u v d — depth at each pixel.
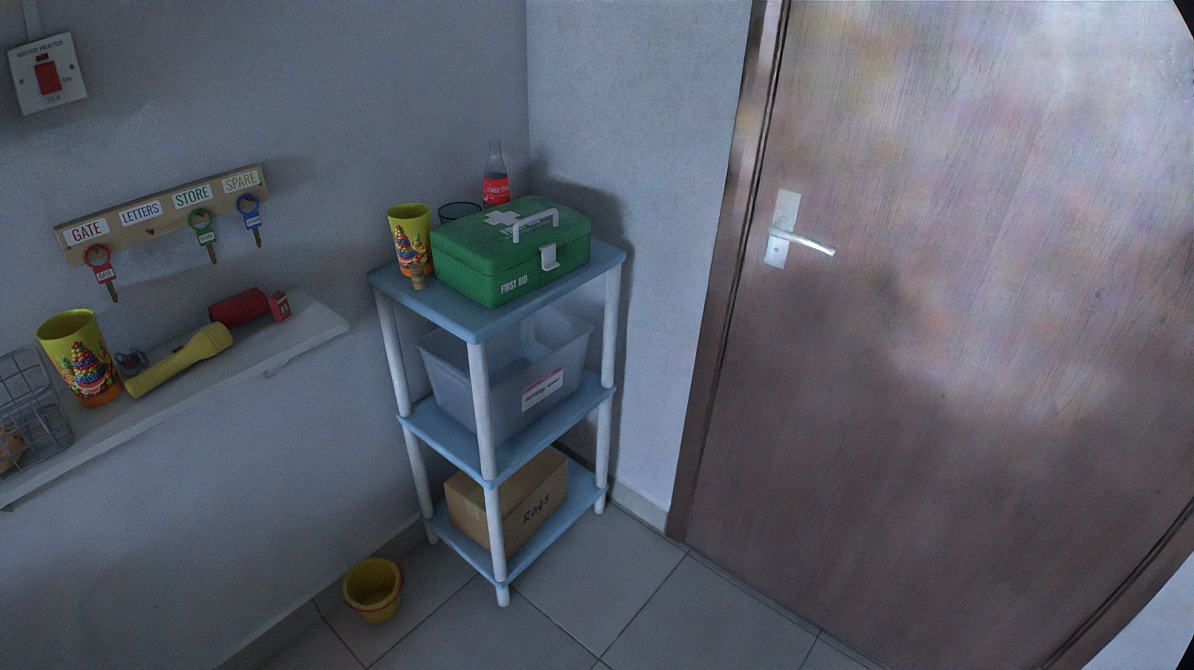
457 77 1.146
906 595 1.219
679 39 1.019
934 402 1.001
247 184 0.892
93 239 0.745
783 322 1.139
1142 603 0.850
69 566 0.887
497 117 1.269
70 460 0.686
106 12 0.662
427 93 1.109
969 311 0.897
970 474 1.009
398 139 1.101
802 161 0.976
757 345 1.203
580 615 1.475
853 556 1.274
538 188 1.422
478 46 1.154
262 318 0.964
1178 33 0.553
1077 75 0.668
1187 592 0.791
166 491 0.995
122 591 0.985
